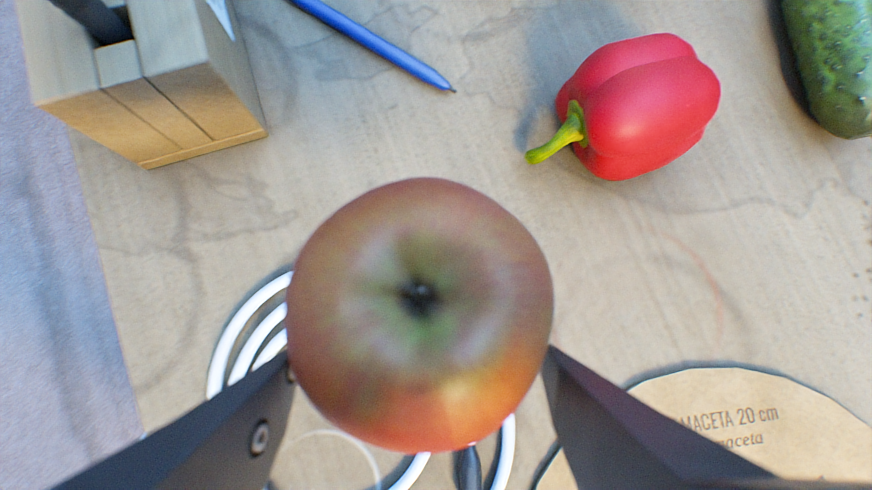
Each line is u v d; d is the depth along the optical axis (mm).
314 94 298
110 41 212
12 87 1185
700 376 268
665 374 269
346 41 306
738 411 265
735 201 295
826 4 280
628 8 318
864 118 270
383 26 309
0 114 1171
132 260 274
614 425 86
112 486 66
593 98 237
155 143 258
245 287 273
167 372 263
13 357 1063
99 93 207
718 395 266
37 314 1082
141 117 233
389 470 257
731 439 262
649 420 84
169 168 285
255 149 290
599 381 100
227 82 230
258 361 259
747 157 301
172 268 274
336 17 298
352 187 287
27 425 1037
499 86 304
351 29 297
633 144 231
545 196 291
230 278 274
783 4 308
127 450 75
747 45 316
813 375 276
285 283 269
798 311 283
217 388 257
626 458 82
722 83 310
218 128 264
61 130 1168
